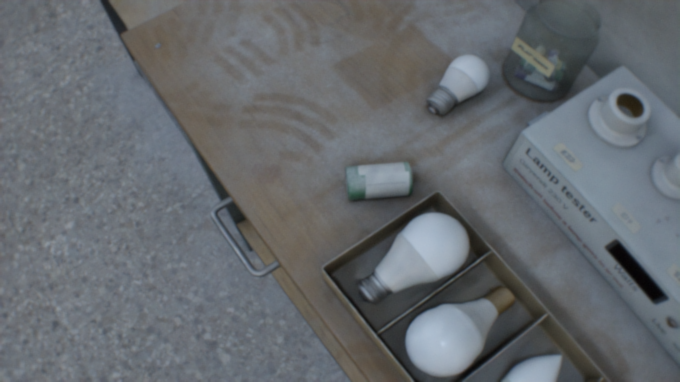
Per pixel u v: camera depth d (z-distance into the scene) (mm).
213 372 1247
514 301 458
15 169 1478
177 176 1464
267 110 564
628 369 450
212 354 1265
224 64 591
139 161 1484
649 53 525
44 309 1306
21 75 1624
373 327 469
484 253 483
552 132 467
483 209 517
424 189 526
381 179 495
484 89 575
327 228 510
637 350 457
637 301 455
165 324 1295
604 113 456
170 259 1365
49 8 1749
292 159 540
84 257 1366
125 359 1257
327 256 498
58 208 1425
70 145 1509
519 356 457
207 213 1418
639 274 431
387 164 506
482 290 482
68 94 1586
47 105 1571
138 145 1506
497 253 498
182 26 616
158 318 1301
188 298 1323
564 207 478
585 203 446
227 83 580
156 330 1288
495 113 563
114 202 1432
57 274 1346
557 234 506
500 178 531
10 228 1400
